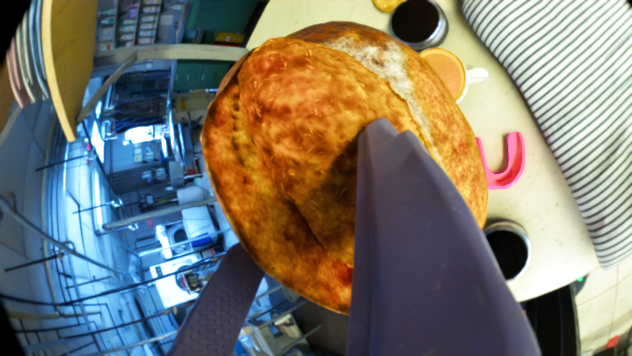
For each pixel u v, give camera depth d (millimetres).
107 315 1554
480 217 122
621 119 51
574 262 122
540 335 349
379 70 113
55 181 1056
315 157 79
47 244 689
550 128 124
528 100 137
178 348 55
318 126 77
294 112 76
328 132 78
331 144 80
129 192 4813
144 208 4720
